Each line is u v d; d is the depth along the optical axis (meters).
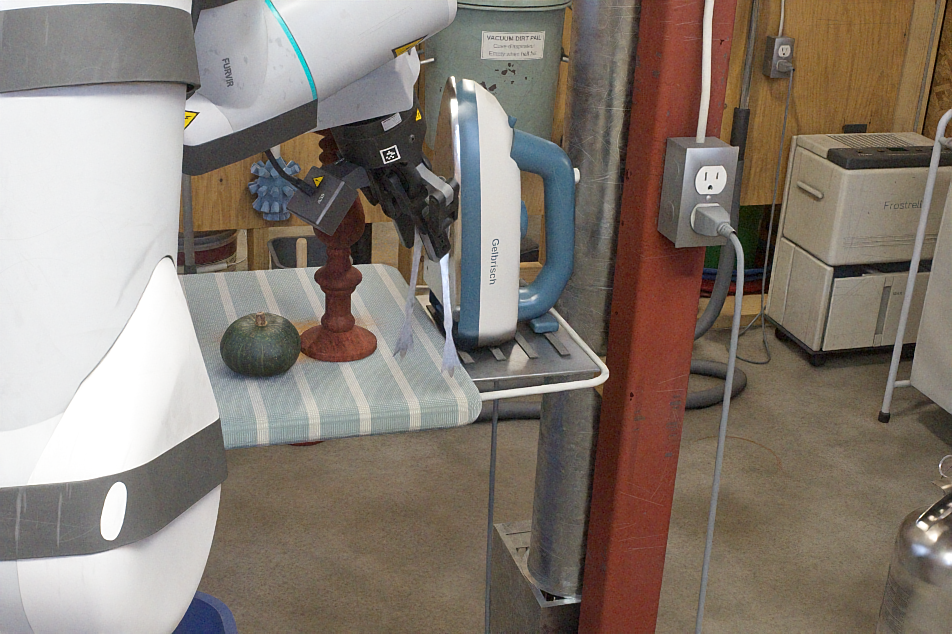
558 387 1.182
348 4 0.769
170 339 0.451
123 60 0.419
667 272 1.320
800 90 3.321
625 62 1.347
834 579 2.418
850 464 2.856
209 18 0.690
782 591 2.373
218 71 0.727
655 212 1.287
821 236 3.218
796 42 3.261
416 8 0.791
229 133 0.770
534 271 3.433
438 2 0.798
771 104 3.312
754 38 3.131
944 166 3.185
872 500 2.708
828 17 3.259
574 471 1.550
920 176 3.165
